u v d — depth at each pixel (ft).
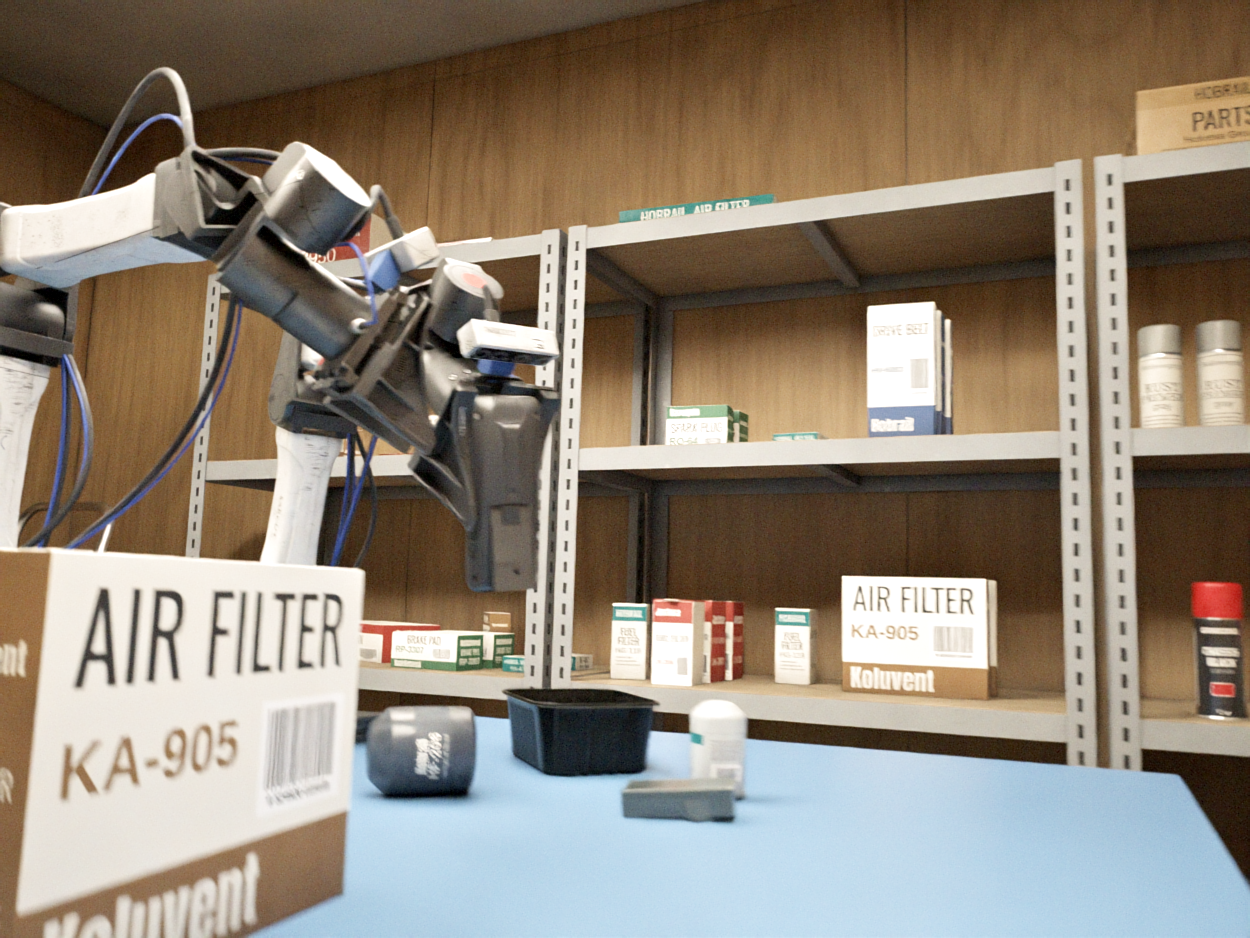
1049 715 5.066
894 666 5.848
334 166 2.609
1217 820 5.989
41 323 2.989
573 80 8.428
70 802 1.466
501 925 1.942
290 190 2.485
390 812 2.909
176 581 1.667
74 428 10.212
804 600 7.125
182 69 9.335
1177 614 6.202
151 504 9.748
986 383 6.817
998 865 2.508
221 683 1.764
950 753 6.620
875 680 5.877
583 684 6.094
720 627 6.454
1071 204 5.316
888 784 3.606
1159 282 6.471
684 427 6.513
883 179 7.273
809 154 7.520
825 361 7.277
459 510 2.944
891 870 2.431
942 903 2.172
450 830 2.709
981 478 6.728
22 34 8.818
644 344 7.756
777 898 2.173
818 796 3.342
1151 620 6.254
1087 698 5.000
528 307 8.214
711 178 7.815
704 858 2.493
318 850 2.021
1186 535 6.235
